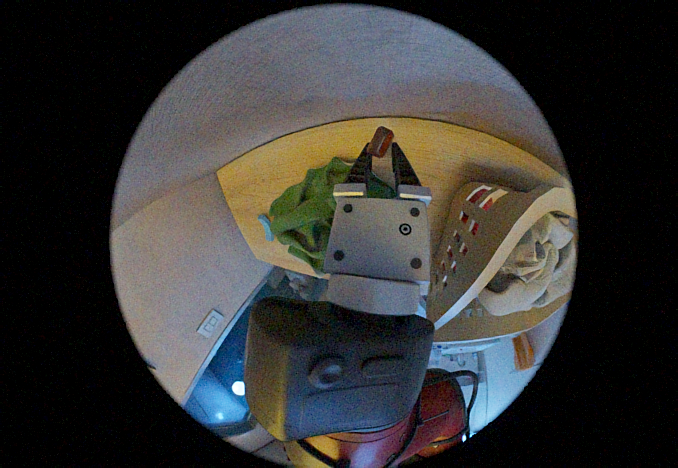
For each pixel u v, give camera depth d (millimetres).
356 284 56
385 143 85
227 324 373
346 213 82
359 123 144
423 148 138
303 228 230
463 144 111
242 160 231
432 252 231
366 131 149
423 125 119
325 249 226
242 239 476
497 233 52
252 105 57
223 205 369
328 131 162
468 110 56
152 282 120
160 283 146
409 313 51
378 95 73
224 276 391
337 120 151
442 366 893
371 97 78
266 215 315
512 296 89
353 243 74
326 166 165
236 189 294
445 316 105
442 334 171
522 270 79
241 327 1298
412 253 64
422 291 307
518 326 97
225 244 397
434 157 140
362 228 76
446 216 182
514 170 85
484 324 147
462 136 105
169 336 125
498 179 109
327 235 237
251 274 531
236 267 450
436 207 180
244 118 72
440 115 92
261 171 237
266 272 627
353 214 81
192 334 211
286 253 389
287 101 69
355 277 58
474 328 152
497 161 96
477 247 87
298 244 247
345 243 75
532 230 69
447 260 161
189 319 219
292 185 239
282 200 245
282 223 242
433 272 219
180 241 223
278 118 101
